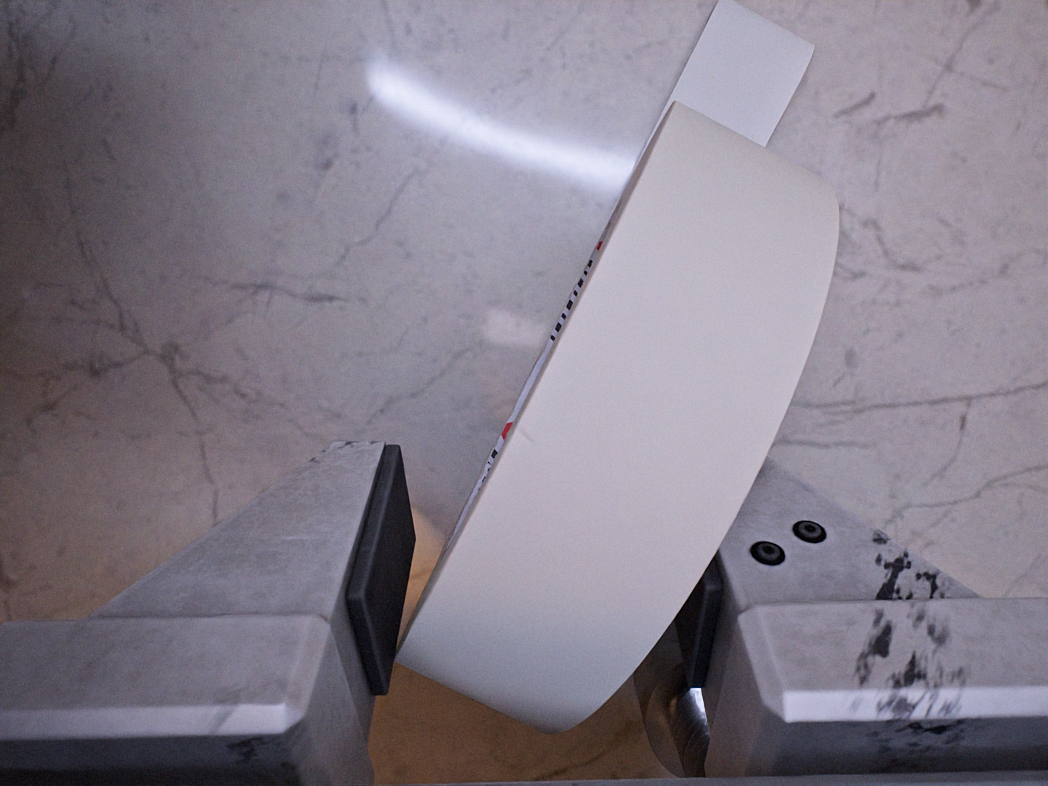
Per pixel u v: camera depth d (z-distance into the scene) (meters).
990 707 0.057
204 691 0.059
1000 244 0.156
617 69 0.152
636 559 0.068
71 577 0.163
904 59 0.152
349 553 0.077
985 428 0.160
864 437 0.160
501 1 0.151
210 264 0.156
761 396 0.068
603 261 0.068
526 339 0.158
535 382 0.074
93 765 0.060
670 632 0.158
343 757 0.069
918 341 0.158
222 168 0.154
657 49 0.152
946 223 0.155
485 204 0.155
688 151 0.077
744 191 0.076
